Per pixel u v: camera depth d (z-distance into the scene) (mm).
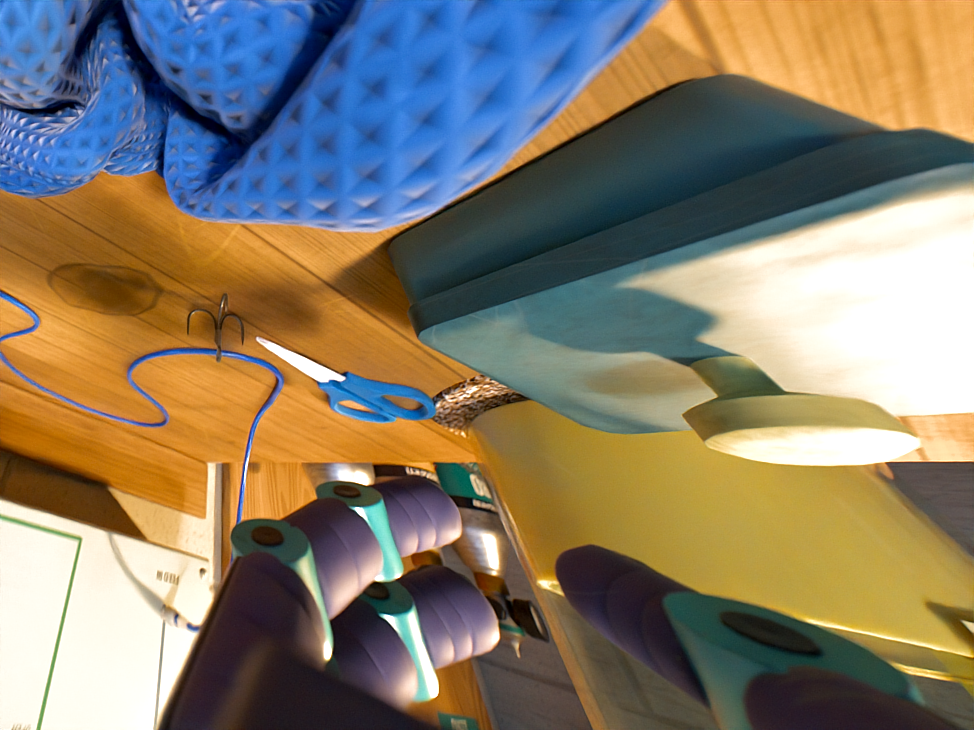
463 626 66
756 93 65
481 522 543
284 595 50
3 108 102
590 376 93
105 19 77
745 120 64
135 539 307
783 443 66
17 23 54
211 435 377
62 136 79
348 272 141
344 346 183
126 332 230
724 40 68
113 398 355
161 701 260
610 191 76
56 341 271
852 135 54
